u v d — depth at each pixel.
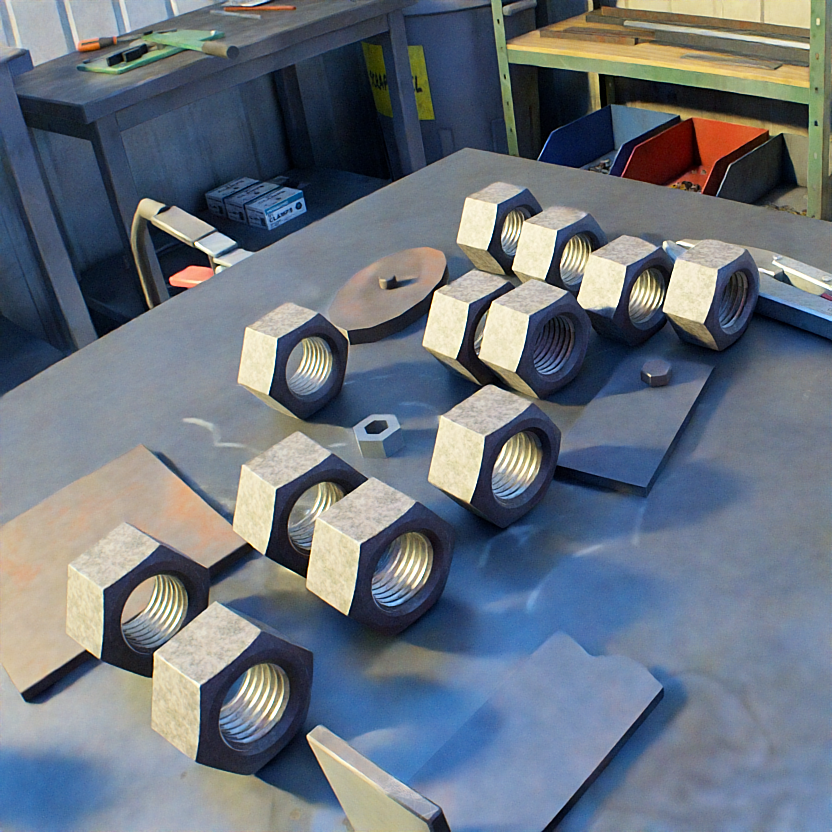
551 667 0.348
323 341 0.493
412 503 0.356
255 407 0.505
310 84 2.794
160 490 0.437
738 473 0.447
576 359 0.508
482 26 2.543
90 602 0.323
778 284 0.565
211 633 0.302
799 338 0.542
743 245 0.642
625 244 0.531
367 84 2.985
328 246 0.671
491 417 0.400
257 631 0.303
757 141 2.594
